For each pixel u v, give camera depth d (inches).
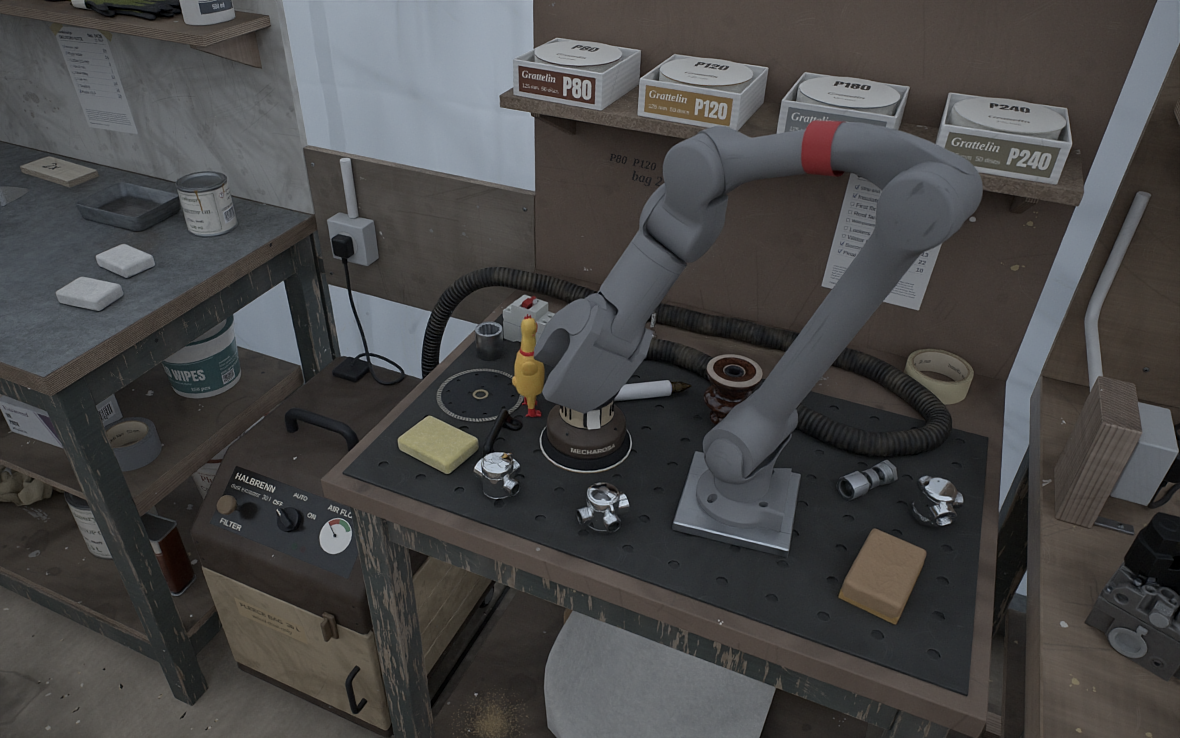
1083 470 37.80
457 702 62.92
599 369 36.87
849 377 50.37
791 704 63.26
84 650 74.20
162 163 70.96
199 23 55.57
